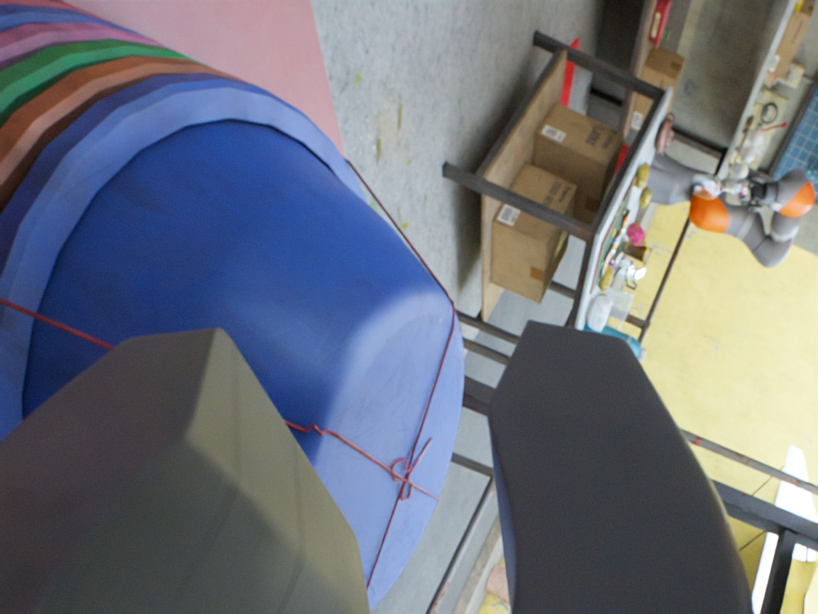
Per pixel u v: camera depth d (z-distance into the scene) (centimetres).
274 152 23.5
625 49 262.7
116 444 5.4
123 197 19.1
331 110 39.8
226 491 6.4
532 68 198.6
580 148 190.9
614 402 6.4
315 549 9.1
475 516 217.5
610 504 5.3
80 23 20.6
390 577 40.7
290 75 35.1
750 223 247.5
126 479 5.1
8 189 17.3
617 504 5.3
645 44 228.6
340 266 23.3
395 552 39.4
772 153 281.3
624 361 7.0
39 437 5.5
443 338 32.1
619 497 5.3
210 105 21.3
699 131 283.1
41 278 17.9
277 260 21.5
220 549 6.4
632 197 201.5
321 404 22.6
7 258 16.9
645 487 5.5
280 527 7.7
